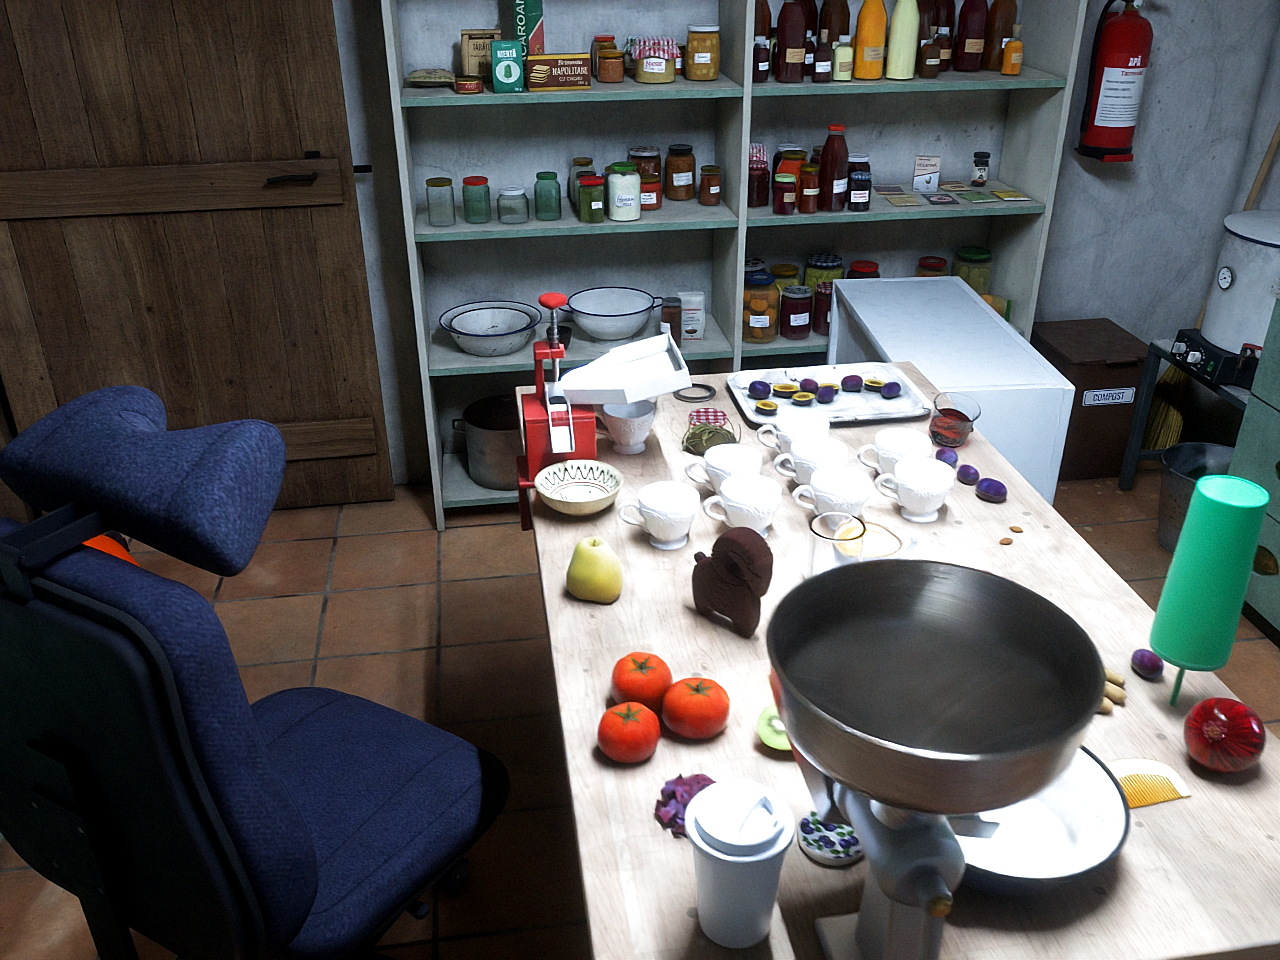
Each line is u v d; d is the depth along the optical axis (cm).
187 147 290.2
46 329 305.5
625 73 308.2
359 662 277.1
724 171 314.7
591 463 175.9
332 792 168.9
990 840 112.4
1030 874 108.5
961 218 346.9
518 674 272.7
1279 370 264.7
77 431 129.7
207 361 317.6
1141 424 343.0
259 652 280.8
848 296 287.9
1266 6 330.7
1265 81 340.3
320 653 280.4
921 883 84.8
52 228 293.6
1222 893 106.8
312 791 169.0
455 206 315.0
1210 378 300.8
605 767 122.2
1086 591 152.3
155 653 113.7
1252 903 105.7
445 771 173.9
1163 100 339.3
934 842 85.1
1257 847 111.8
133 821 127.6
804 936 102.6
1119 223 356.6
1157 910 105.0
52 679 122.3
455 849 165.9
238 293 310.1
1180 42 331.9
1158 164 349.0
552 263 333.3
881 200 319.7
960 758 71.0
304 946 148.3
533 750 248.8
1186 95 339.7
